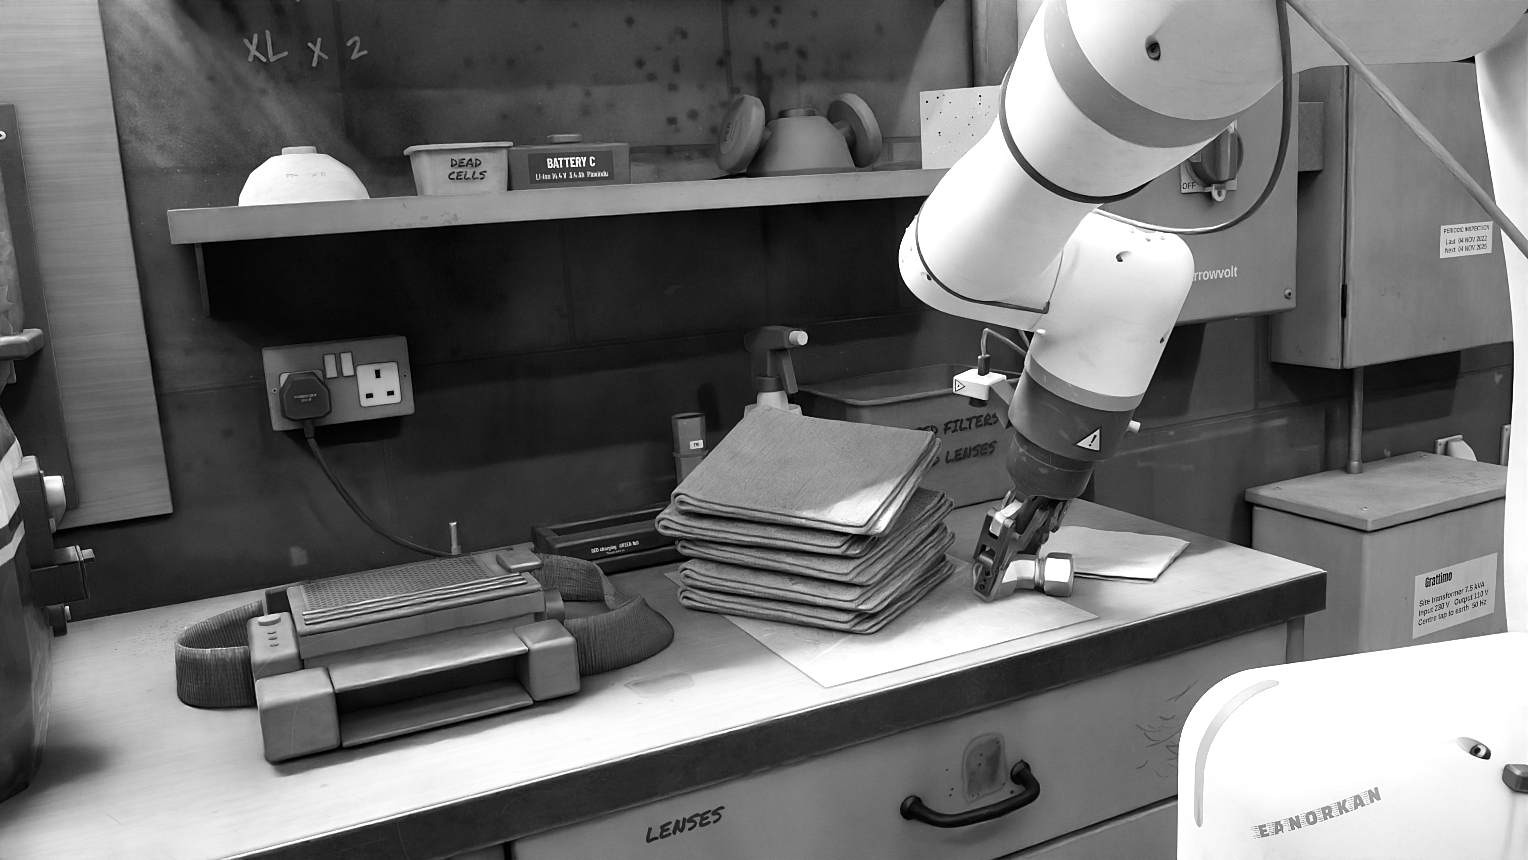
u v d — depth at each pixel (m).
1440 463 1.970
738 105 1.267
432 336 1.326
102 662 1.080
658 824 0.859
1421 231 1.793
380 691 0.925
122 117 1.164
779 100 1.469
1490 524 1.824
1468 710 0.501
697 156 1.432
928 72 1.555
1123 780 1.056
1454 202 1.818
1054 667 0.993
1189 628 1.056
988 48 1.590
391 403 1.269
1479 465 1.940
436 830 0.780
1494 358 2.154
